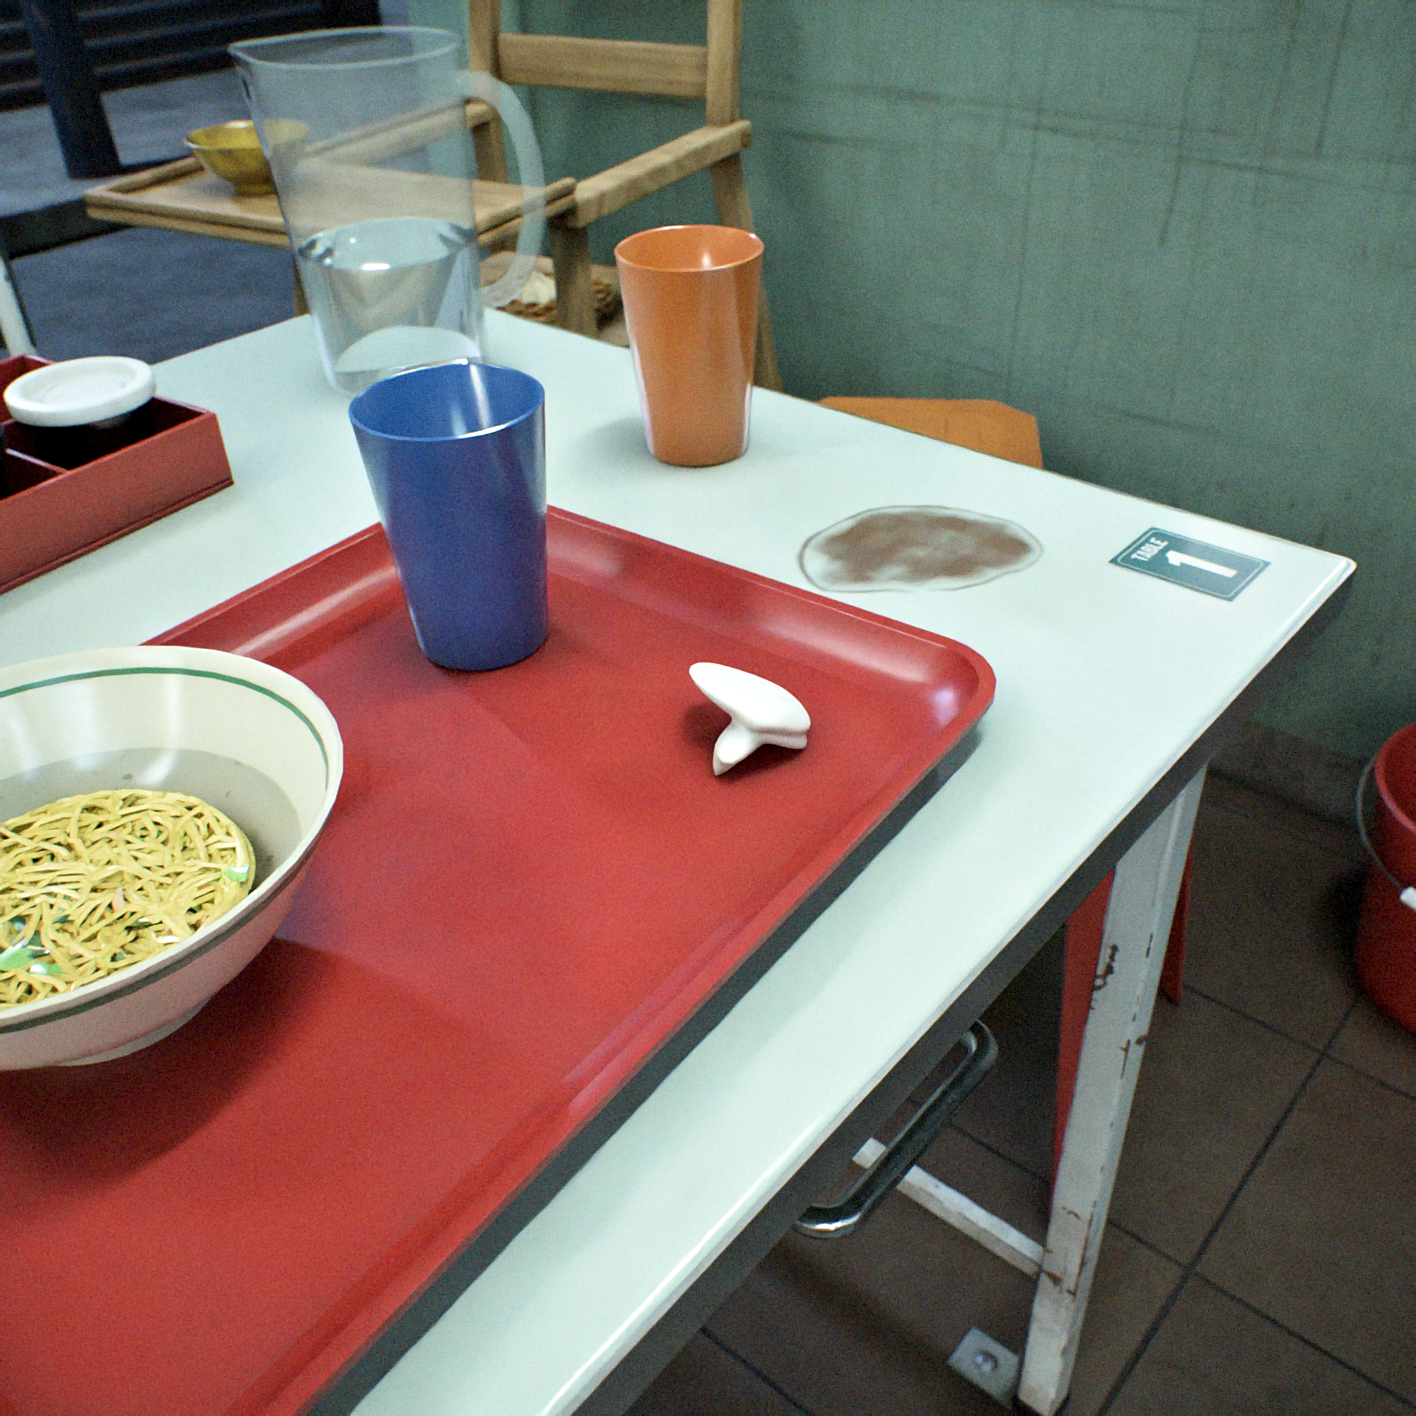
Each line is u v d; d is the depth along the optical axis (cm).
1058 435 161.5
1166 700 54.7
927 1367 109.1
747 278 68.1
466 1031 41.2
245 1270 34.9
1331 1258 115.9
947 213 157.4
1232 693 55.3
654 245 72.3
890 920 45.0
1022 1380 103.9
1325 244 132.3
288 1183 37.0
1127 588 62.0
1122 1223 119.2
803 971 43.2
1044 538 66.1
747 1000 42.3
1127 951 75.8
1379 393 135.4
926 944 44.0
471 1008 42.0
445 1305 34.2
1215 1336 110.6
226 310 324.5
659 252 72.6
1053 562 64.1
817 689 55.6
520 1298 34.3
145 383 68.6
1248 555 64.2
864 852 47.8
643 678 56.6
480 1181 36.5
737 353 70.2
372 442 51.1
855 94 158.1
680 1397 107.7
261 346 90.8
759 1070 40.0
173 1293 34.4
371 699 55.9
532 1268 35.0
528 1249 35.5
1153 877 72.1
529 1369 32.8
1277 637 58.5
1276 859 156.9
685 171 142.0
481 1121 38.5
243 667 45.3
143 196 128.8
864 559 64.7
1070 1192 89.2
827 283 173.2
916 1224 119.7
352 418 51.9
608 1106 39.1
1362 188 127.8
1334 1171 122.9
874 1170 44.8
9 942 39.5
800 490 71.0
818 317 176.6
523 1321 33.8
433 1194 36.6
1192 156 136.6
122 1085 39.9
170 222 122.8
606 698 55.5
